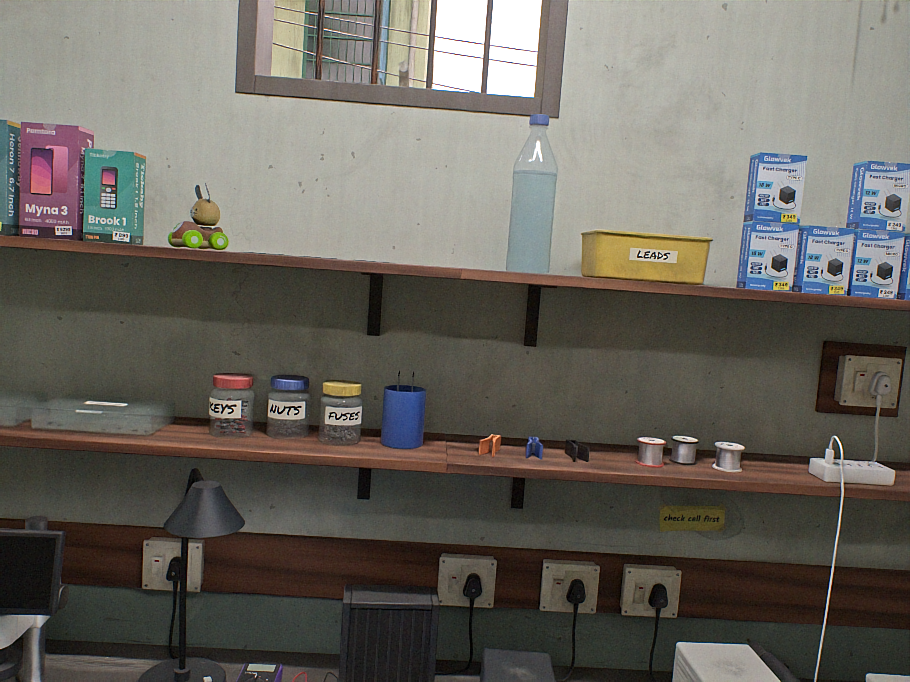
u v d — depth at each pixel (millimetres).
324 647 1502
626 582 1461
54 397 1435
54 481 1451
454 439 1415
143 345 1430
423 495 1477
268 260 1202
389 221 1421
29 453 1444
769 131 1426
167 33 1375
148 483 1457
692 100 1416
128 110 1386
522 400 1464
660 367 1466
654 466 1313
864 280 1260
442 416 1462
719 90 1416
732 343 1465
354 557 1471
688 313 1456
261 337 1436
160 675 1345
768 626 1526
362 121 1401
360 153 1407
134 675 1378
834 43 1413
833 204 1444
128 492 1458
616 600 1496
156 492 1460
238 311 1429
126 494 1458
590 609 1465
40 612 1077
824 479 1297
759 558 1511
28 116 1382
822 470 1304
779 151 1430
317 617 1495
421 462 1243
